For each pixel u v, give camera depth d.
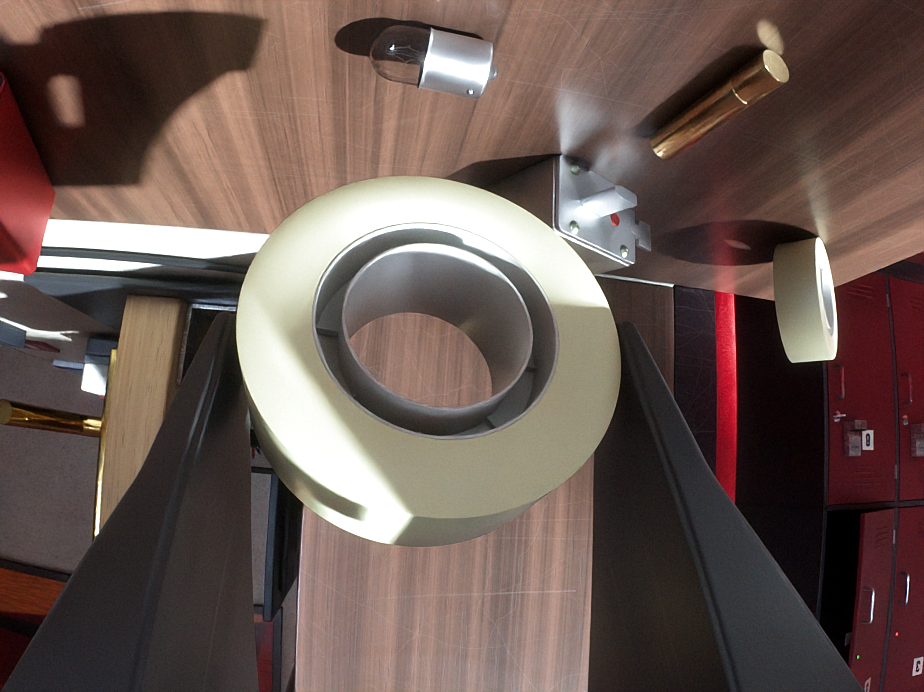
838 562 2.011
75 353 0.761
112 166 0.211
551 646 0.278
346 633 0.262
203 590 0.069
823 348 0.225
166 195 0.241
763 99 0.152
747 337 2.265
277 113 0.179
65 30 0.128
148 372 0.357
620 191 0.190
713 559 0.065
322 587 0.264
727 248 0.265
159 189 0.234
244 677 0.085
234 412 0.083
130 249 0.312
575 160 0.200
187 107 0.173
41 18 0.121
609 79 0.154
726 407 0.333
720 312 0.344
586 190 0.203
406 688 0.262
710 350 0.324
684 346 0.321
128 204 0.249
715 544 0.066
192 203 0.249
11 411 0.303
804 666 0.056
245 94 0.167
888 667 1.663
